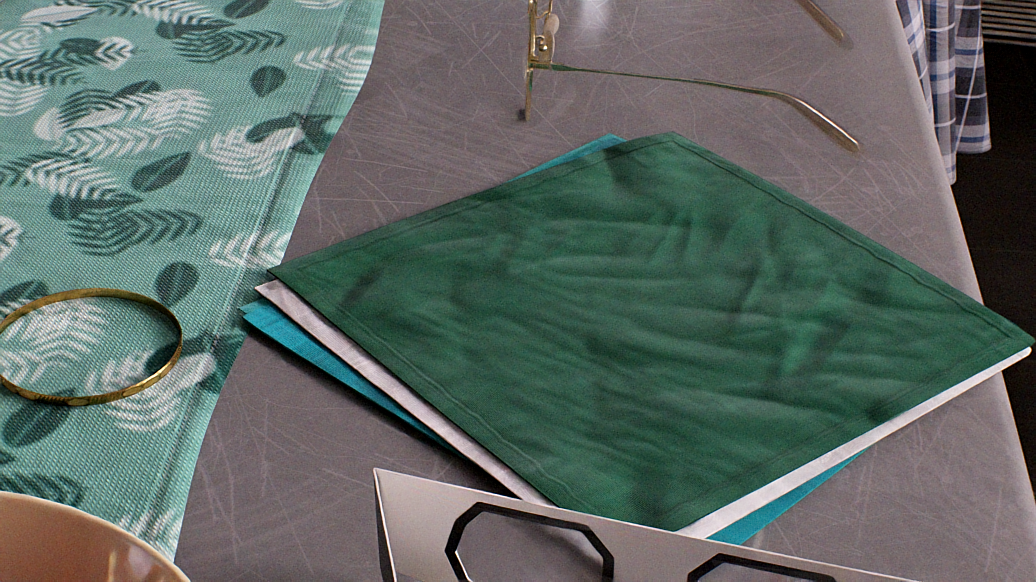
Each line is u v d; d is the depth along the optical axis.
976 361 0.601
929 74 1.985
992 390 0.595
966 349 0.606
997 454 0.565
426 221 0.666
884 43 0.824
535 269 0.641
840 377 0.590
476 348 0.599
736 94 0.773
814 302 0.628
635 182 0.695
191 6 0.833
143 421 0.566
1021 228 2.519
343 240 0.663
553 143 0.730
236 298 0.627
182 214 0.673
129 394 0.575
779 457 0.554
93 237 0.658
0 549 0.459
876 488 0.550
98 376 0.585
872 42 0.825
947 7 1.953
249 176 0.699
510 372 0.588
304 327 0.608
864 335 0.612
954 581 0.514
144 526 0.523
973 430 0.576
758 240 0.662
